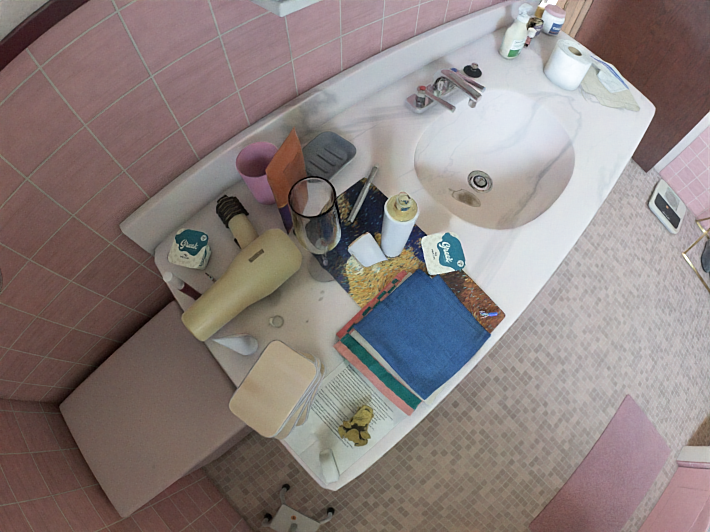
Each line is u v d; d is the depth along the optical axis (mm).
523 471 1112
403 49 650
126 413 612
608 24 1238
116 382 635
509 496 1077
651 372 1228
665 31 987
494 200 780
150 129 422
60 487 468
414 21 627
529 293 551
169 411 620
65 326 539
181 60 376
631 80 1352
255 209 605
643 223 1515
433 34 672
